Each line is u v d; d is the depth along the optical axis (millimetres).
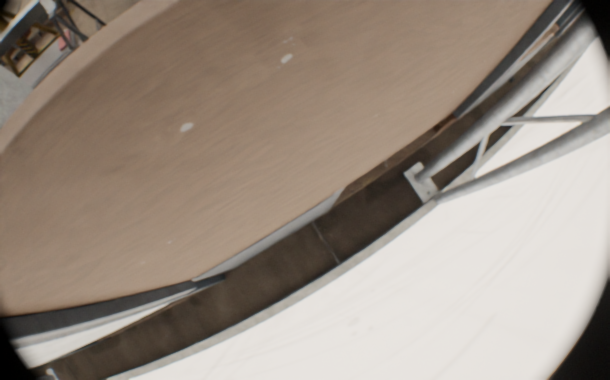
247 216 512
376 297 915
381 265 1318
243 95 175
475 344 326
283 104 217
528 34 534
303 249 1803
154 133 153
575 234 334
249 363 922
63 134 104
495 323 335
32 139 90
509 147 1627
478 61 495
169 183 219
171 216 286
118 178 166
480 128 1012
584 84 1090
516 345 250
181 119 158
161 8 90
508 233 600
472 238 791
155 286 656
